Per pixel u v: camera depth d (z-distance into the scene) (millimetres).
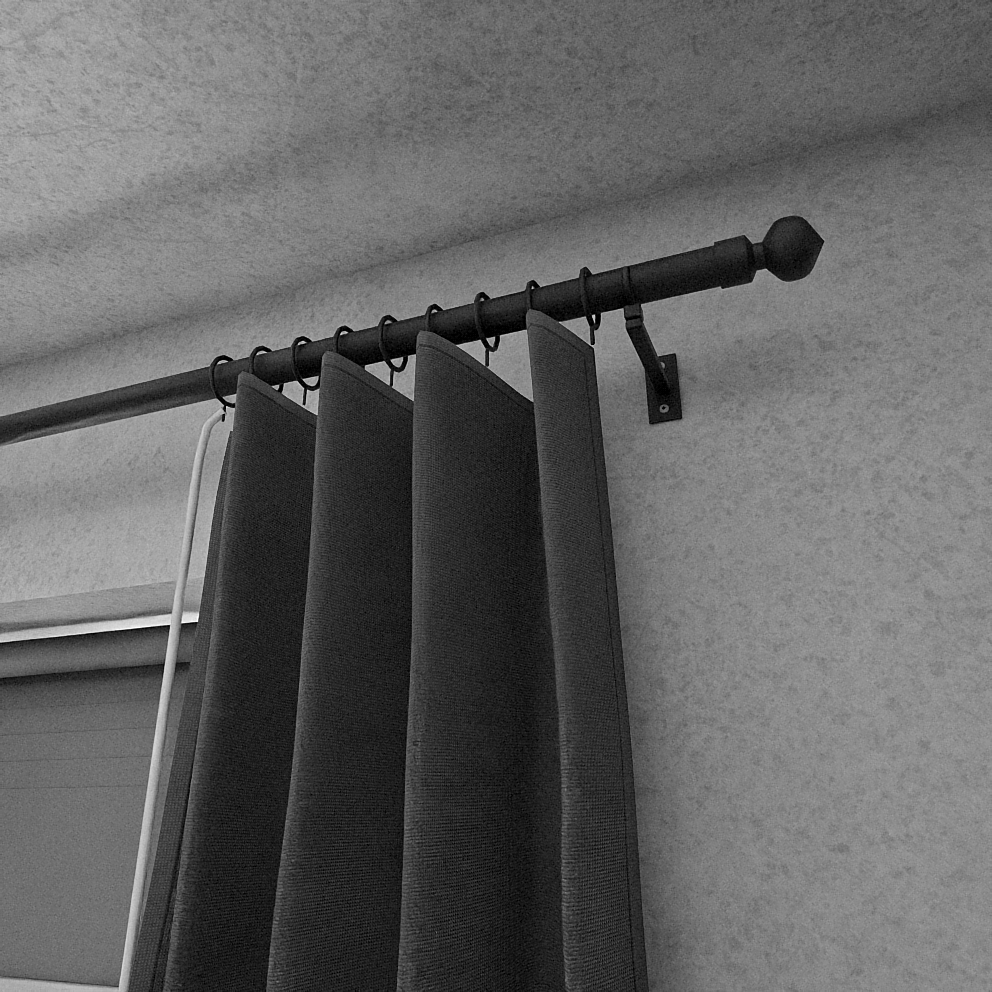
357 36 577
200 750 512
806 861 513
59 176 703
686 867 537
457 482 540
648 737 574
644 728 577
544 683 582
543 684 582
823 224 653
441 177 707
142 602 867
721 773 548
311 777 485
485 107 636
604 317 701
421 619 484
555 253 744
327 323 822
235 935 520
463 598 517
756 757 543
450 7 557
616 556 626
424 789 452
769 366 631
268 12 559
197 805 499
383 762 546
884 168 649
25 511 900
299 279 841
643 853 550
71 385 942
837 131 661
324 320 825
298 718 495
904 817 501
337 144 671
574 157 686
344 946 488
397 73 606
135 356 916
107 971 818
